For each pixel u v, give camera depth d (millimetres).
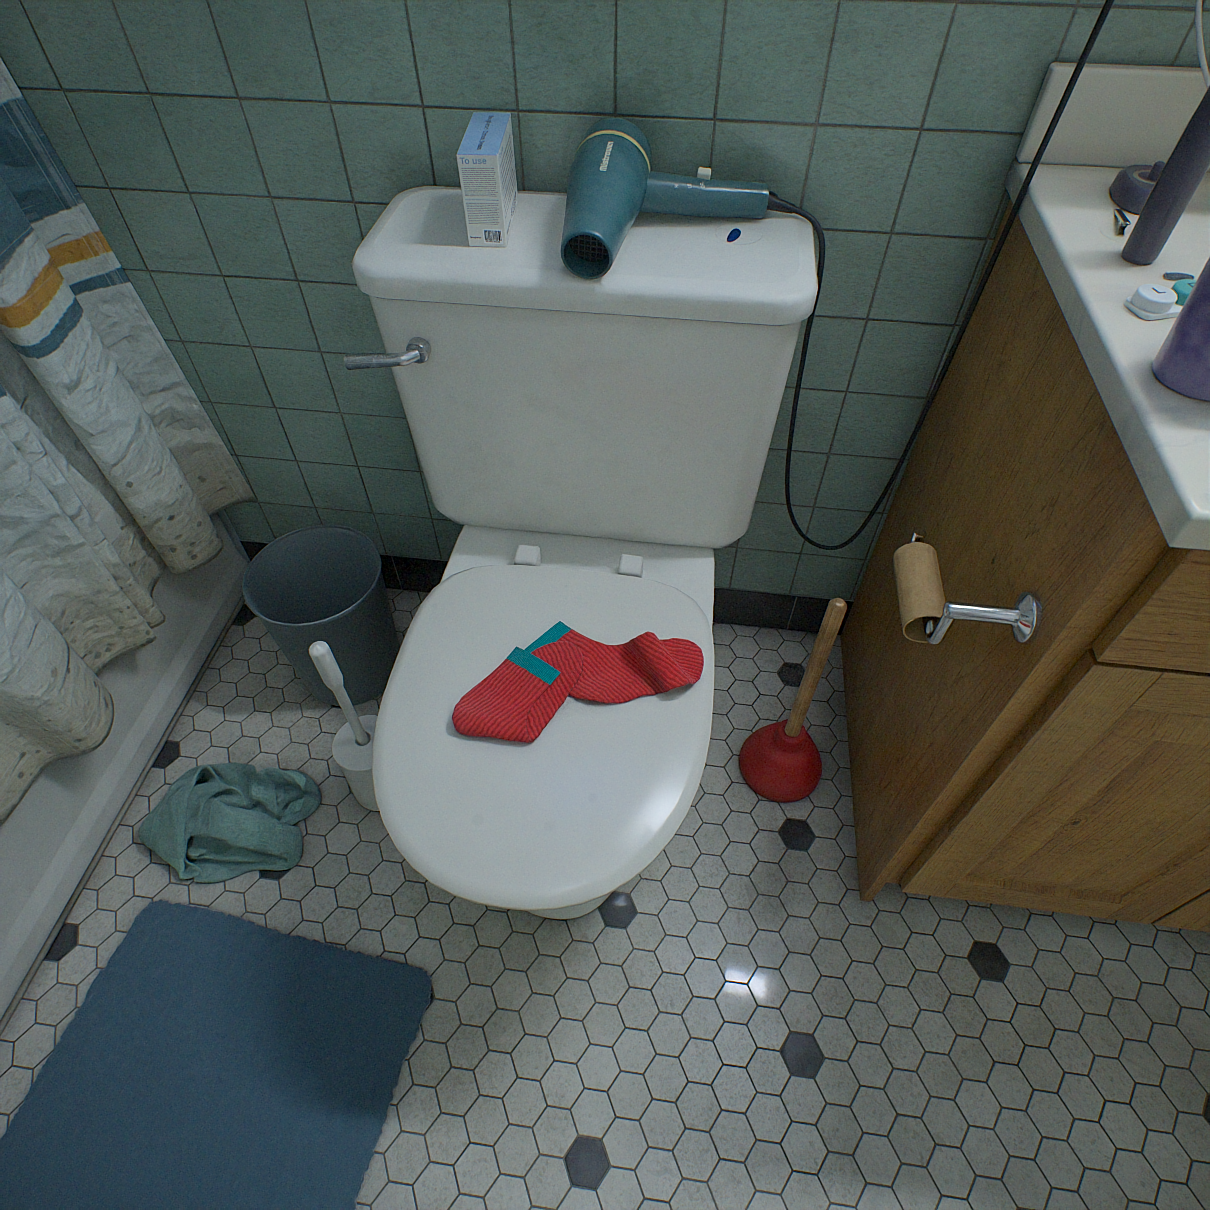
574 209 739
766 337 788
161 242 1024
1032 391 738
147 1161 945
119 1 815
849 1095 989
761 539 1294
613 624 924
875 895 1121
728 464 928
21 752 1019
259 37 824
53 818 1111
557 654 881
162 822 1169
